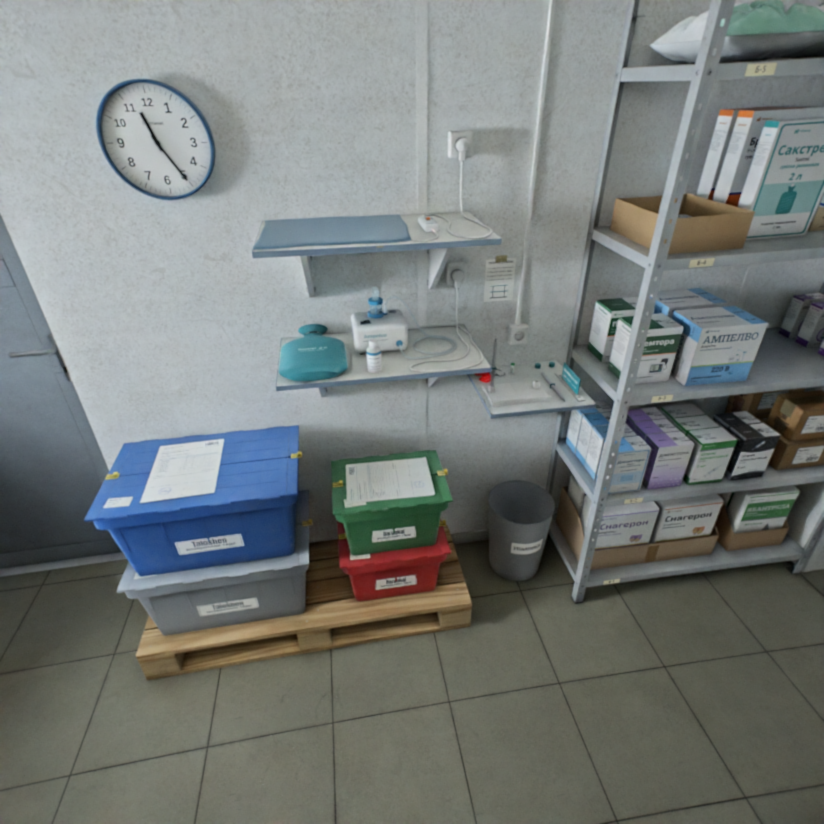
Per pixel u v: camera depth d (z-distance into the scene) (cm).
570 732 175.5
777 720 179.3
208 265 163.0
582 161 165.1
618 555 214.5
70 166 144.5
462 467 222.3
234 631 192.0
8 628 212.6
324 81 143.4
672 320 168.9
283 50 138.6
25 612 218.6
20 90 134.9
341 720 179.3
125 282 161.8
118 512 155.9
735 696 185.7
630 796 160.7
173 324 170.8
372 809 158.2
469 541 245.7
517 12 142.7
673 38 140.8
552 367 196.5
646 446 184.1
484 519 240.7
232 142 147.2
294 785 163.7
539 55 148.6
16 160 142.1
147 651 186.3
